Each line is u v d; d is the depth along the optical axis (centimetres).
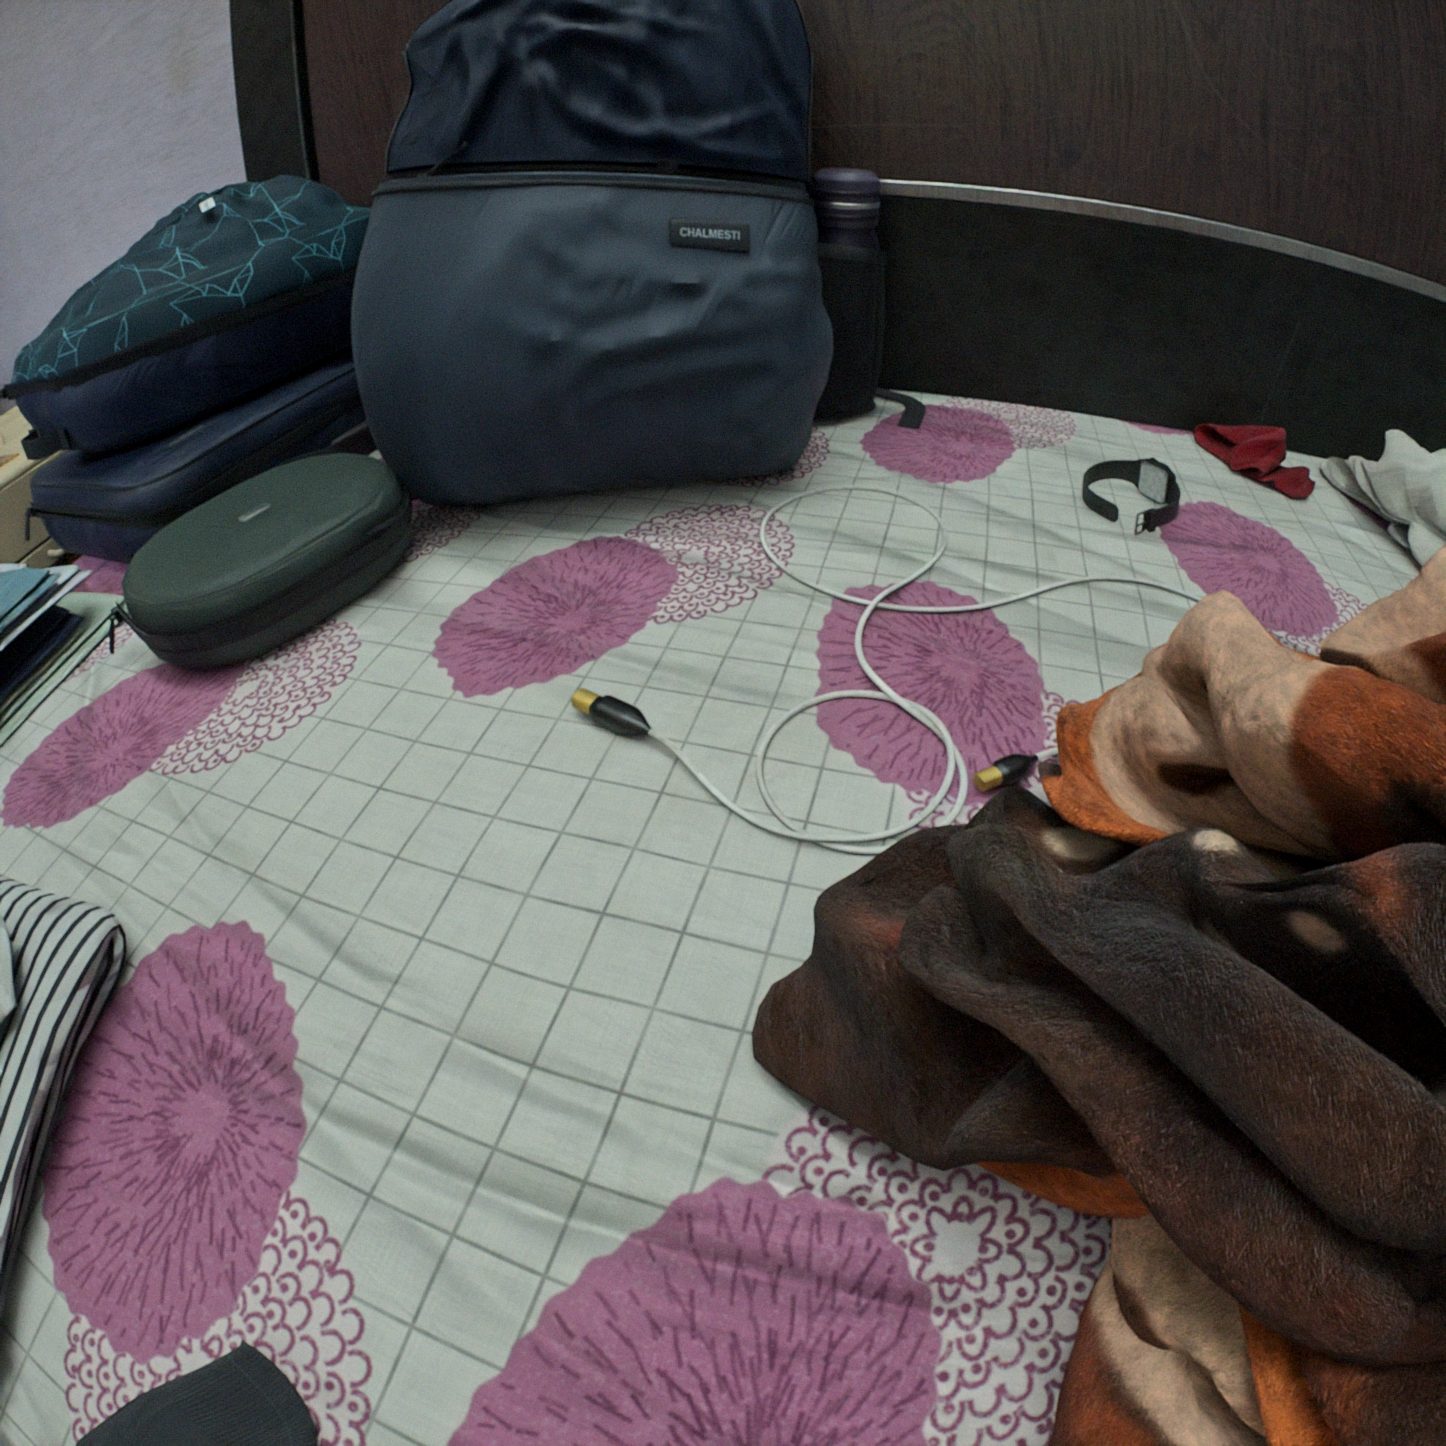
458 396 45.1
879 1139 21.1
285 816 34.4
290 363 59.7
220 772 36.8
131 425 50.6
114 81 69.3
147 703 41.6
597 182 42.5
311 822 34.1
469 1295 19.1
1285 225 51.6
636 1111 24.0
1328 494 57.5
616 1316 18.8
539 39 41.6
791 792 34.7
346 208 61.7
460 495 52.8
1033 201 57.8
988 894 20.8
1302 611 44.0
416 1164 22.4
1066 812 26.3
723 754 36.7
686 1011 26.9
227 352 53.4
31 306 100.0
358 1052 25.4
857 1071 22.3
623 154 47.0
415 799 35.1
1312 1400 10.7
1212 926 18.9
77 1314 15.9
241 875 31.7
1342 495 57.6
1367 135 43.4
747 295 45.2
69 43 64.1
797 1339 18.2
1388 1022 15.2
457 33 41.0
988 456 61.2
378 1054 25.4
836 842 31.9
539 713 39.4
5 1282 15.3
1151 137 51.2
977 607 44.4
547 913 30.3
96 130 75.1
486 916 30.2
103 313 45.1
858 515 53.8
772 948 28.8
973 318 66.9
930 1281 19.3
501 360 43.9
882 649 42.2
